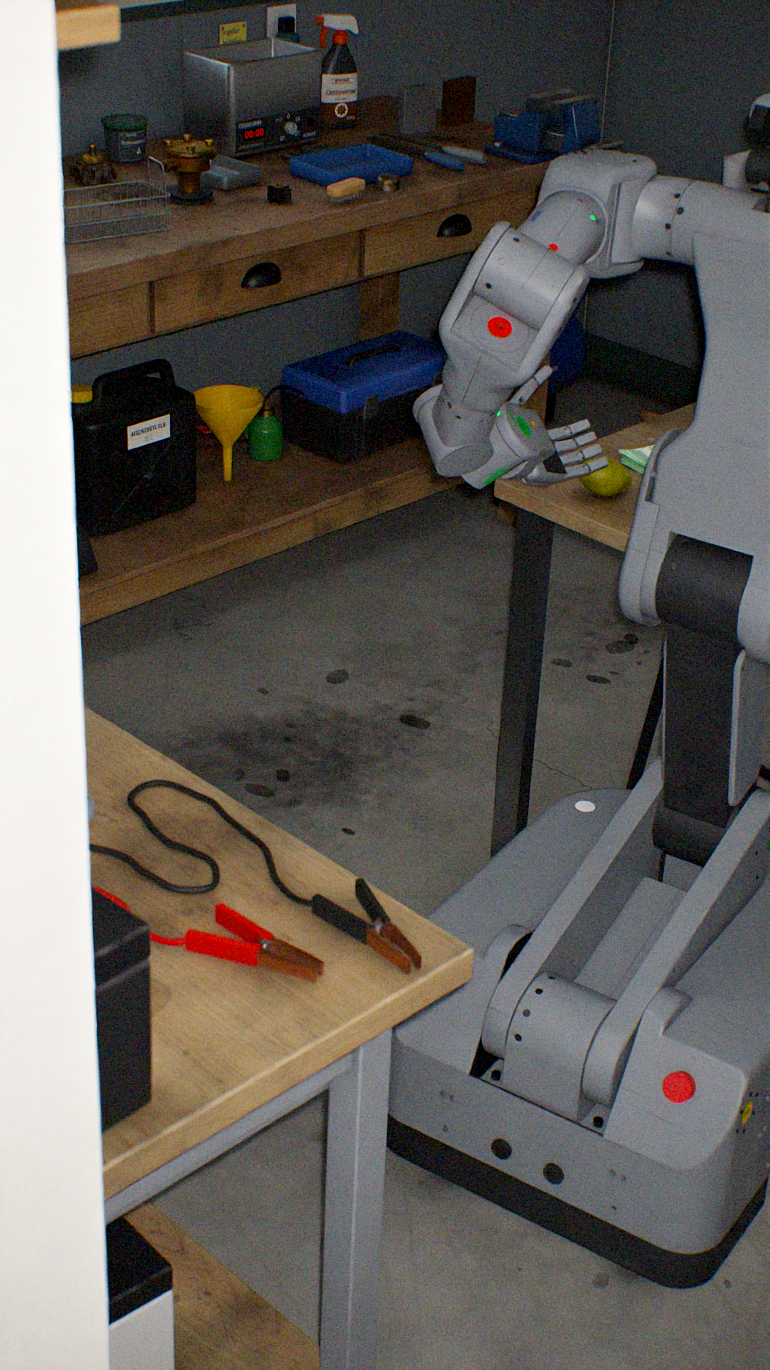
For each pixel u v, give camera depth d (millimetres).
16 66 914
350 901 1947
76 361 4378
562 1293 2636
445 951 1883
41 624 1055
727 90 5043
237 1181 2795
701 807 2768
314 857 2011
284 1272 2649
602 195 2359
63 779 1111
